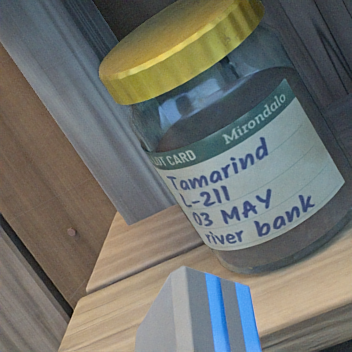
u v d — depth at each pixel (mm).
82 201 686
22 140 669
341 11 590
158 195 597
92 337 514
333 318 421
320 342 428
